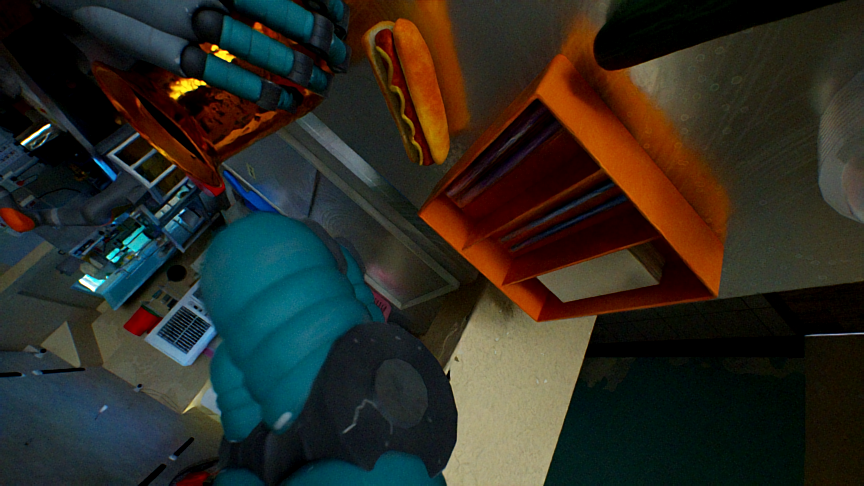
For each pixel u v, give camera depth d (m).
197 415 6.420
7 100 2.678
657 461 1.603
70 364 4.860
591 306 0.448
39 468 2.690
